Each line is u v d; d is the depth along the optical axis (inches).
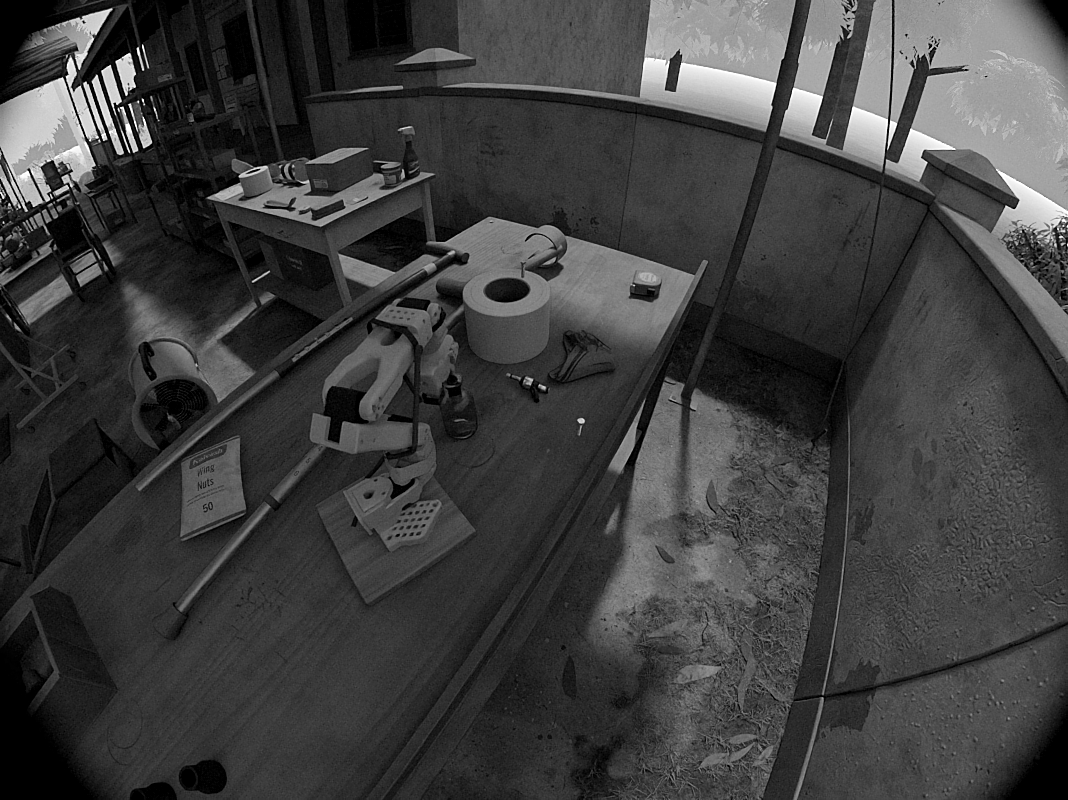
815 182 53.79
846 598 36.77
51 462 36.51
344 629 15.31
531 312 25.61
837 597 38.55
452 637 15.63
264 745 10.98
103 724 9.09
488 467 22.13
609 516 53.52
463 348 29.06
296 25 82.17
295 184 64.38
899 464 38.03
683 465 59.64
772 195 59.12
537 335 27.41
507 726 34.50
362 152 60.53
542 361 28.36
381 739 12.16
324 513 18.66
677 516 53.55
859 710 24.30
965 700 14.66
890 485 38.32
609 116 64.35
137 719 9.94
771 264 66.75
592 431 24.18
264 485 20.13
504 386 26.54
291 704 12.51
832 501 52.52
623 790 29.58
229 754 10.29
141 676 11.42
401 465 17.74
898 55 289.22
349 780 10.73
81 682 8.72
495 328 25.84
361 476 21.19
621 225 78.02
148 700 10.76
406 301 16.15
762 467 59.01
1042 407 18.20
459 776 30.26
